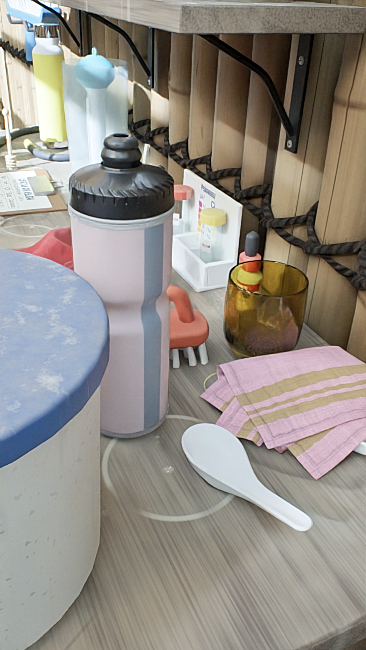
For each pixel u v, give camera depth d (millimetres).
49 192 936
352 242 575
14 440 221
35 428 228
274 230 670
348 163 546
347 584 359
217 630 331
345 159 548
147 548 376
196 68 783
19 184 981
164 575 359
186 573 361
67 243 730
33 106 1853
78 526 304
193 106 812
